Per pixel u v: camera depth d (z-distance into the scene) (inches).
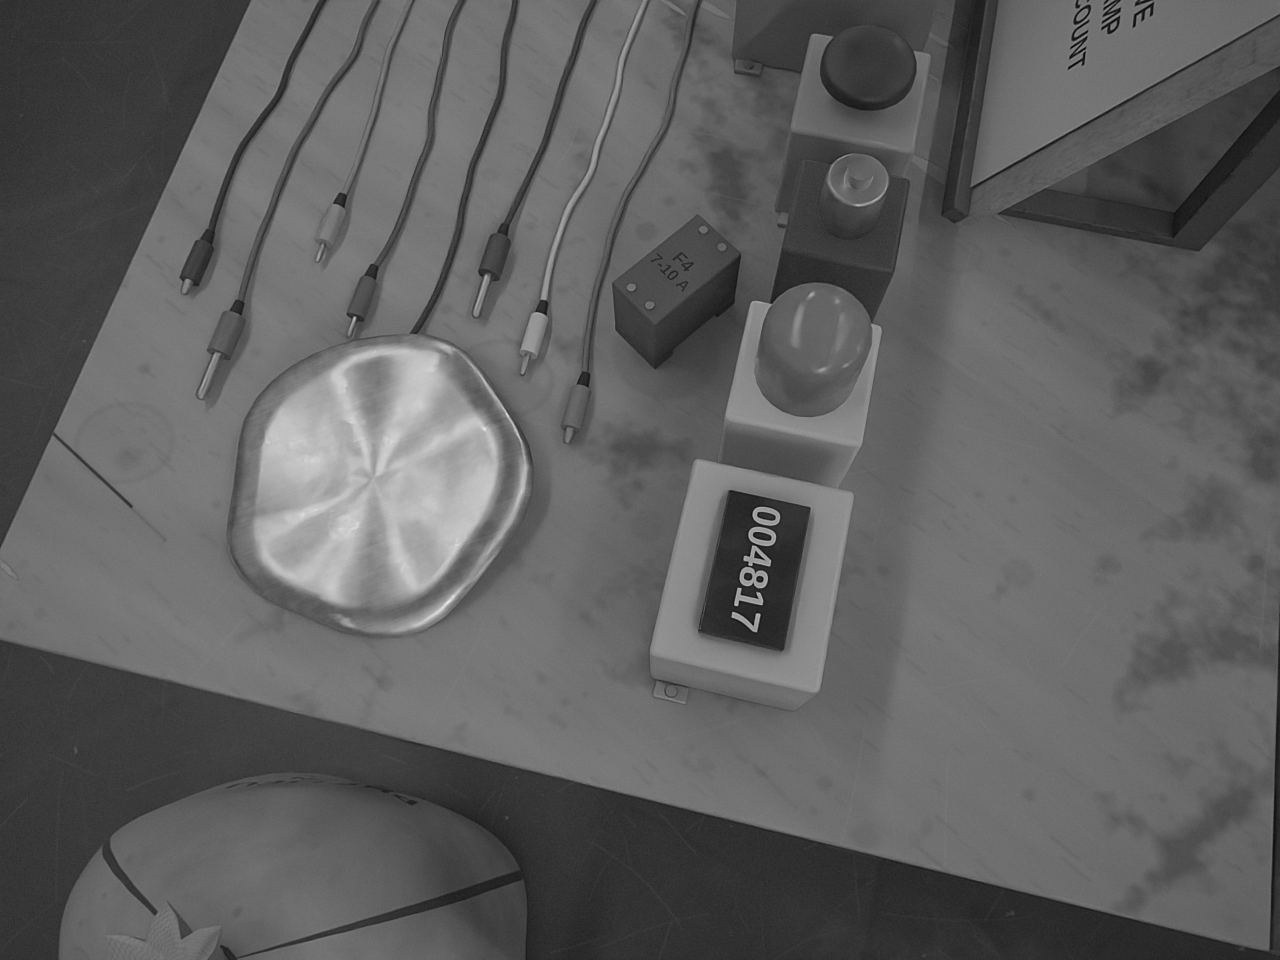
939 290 23.71
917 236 24.20
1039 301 23.58
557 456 22.47
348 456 22.01
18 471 56.24
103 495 22.31
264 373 23.24
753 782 20.12
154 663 21.07
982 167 23.51
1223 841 19.65
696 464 19.02
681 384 23.01
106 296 59.82
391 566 21.33
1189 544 21.61
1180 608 21.16
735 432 20.09
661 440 22.56
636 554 21.70
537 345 23.01
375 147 25.25
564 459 22.44
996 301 23.60
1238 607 21.15
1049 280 23.76
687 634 17.96
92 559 21.83
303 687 20.86
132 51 65.79
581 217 24.50
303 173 25.03
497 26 26.46
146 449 22.65
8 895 48.98
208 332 23.60
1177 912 19.24
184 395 23.08
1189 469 22.17
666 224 24.41
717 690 20.12
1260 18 17.84
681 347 23.31
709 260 21.53
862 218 19.68
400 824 38.87
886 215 20.52
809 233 20.41
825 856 49.08
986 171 23.32
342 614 20.97
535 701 20.70
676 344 22.87
